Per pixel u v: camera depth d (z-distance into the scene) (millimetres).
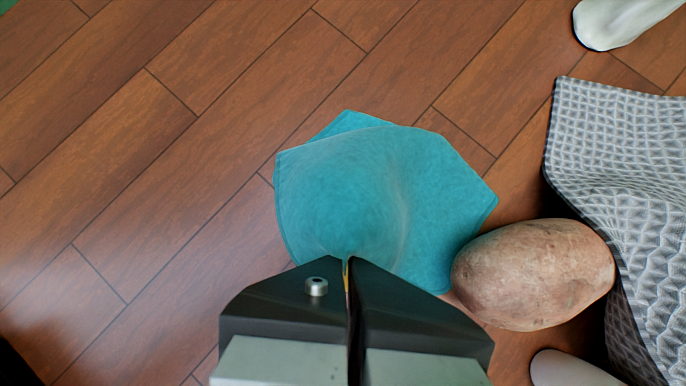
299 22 203
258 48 200
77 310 173
